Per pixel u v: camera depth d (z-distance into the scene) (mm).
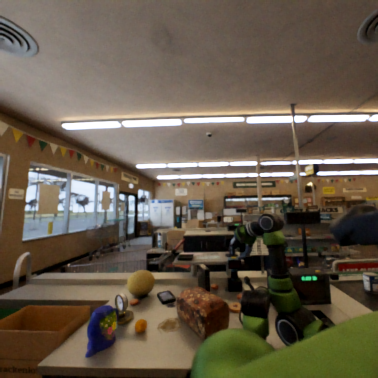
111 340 663
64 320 854
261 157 6669
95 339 632
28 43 1851
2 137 3142
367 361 177
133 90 2719
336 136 4736
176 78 2492
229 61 2215
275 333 709
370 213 251
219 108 3293
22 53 1965
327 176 11401
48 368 564
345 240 284
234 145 5307
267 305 541
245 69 2353
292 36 1885
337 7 1589
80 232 5047
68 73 2316
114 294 1069
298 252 2626
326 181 11417
